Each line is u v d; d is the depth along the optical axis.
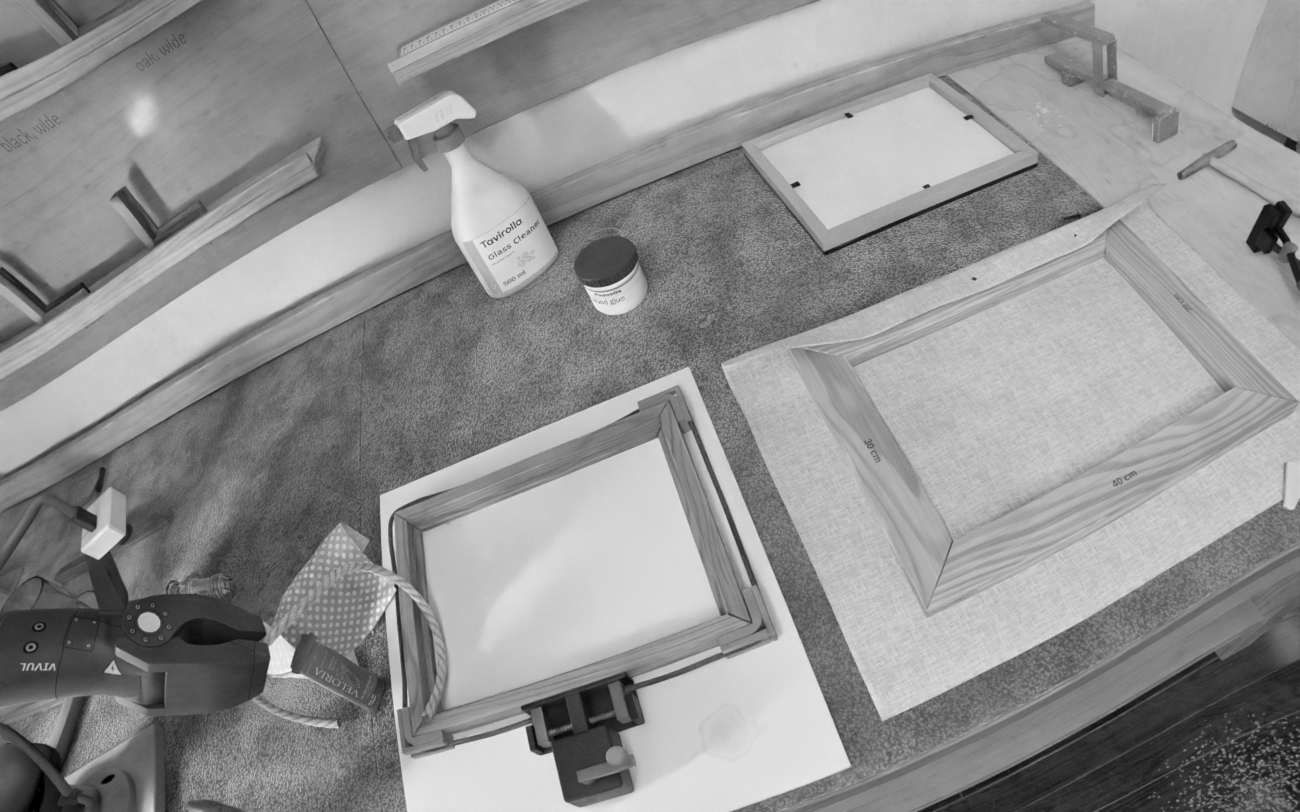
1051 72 0.935
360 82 0.822
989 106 0.918
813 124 0.962
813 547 0.614
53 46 0.659
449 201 0.995
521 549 0.690
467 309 0.952
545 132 0.962
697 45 0.927
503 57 0.855
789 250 0.846
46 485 1.051
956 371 0.678
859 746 0.500
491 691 0.605
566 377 0.822
